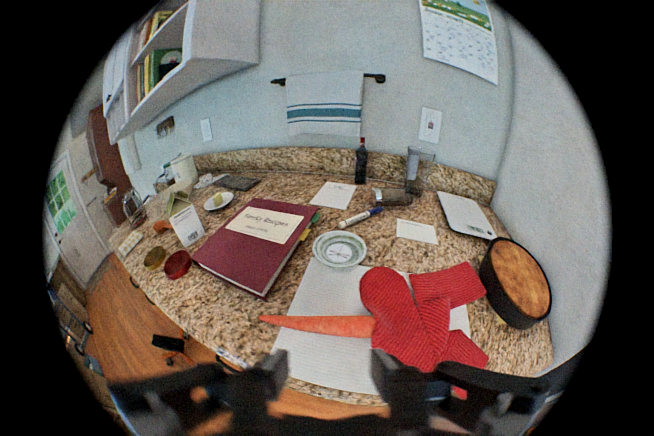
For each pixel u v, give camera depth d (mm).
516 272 208
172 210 298
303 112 474
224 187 603
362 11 234
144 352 662
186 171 601
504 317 186
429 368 155
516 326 163
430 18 178
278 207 423
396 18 227
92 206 959
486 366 142
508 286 193
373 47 330
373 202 467
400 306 244
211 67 308
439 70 315
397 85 400
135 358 574
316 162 628
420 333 197
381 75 352
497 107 300
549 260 185
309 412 639
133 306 943
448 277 281
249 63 390
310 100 442
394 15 219
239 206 487
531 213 273
